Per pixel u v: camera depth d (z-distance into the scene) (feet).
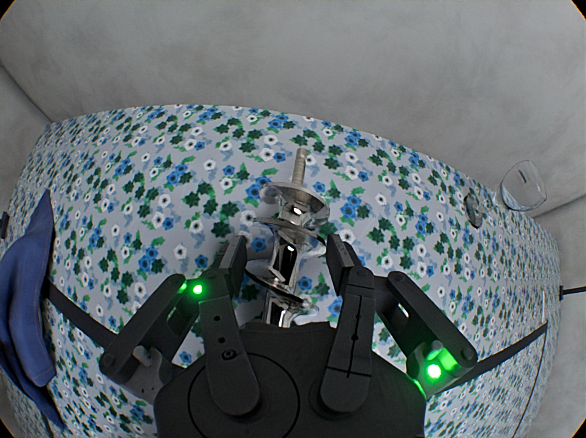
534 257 0.702
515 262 0.653
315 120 0.725
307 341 0.179
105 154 0.585
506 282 0.603
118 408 0.277
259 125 0.687
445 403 0.398
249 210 0.579
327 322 0.206
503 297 0.574
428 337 0.169
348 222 0.601
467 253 0.621
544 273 0.681
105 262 0.461
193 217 0.552
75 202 0.499
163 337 0.186
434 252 0.603
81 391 0.243
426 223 0.637
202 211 0.561
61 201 0.485
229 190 0.592
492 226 0.695
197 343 0.438
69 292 0.386
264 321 0.383
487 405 0.356
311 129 0.706
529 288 0.612
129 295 0.446
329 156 0.672
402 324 0.245
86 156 0.571
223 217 0.563
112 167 0.571
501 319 0.534
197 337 0.445
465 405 0.380
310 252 0.463
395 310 0.274
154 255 0.500
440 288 0.562
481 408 0.356
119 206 0.528
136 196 0.548
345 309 0.197
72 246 0.445
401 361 0.470
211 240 0.538
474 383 0.422
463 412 0.365
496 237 0.678
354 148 0.700
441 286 0.564
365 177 0.662
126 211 0.527
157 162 0.597
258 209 0.583
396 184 0.672
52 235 0.430
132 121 0.653
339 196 0.626
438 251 0.607
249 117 0.697
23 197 0.421
